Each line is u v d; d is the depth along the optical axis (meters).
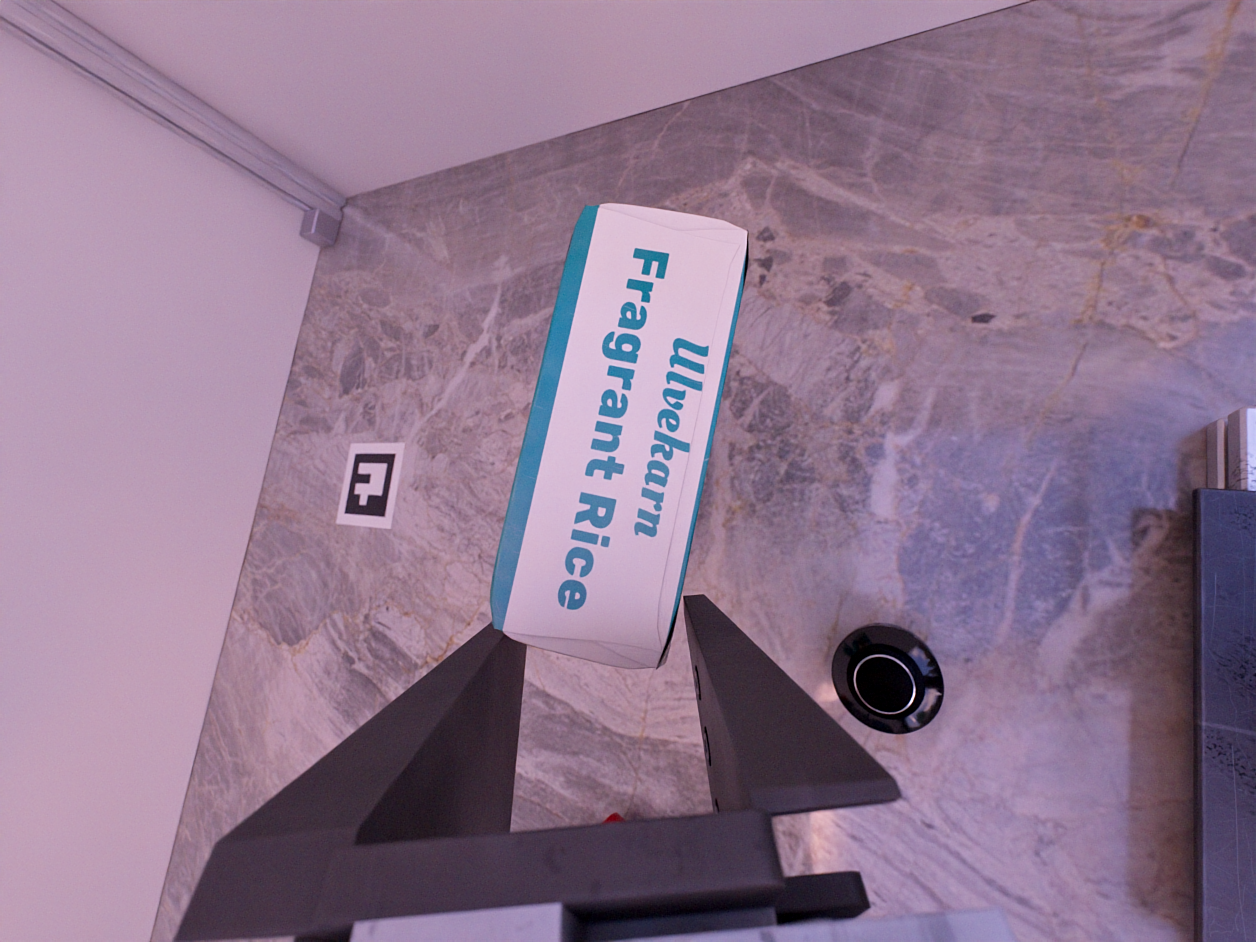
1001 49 0.309
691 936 0.058
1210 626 0.199
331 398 0.553
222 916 0.062
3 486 0.417
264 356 0.575
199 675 0.541
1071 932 0.226
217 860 0.066
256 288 0.564
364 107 0.468
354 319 0.561
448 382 0.474
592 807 0.336
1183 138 0.261
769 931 0.057
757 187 0.367
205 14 0.397
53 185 0.430
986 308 0.287
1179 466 0.239
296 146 0.535
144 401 0.489
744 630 0.313
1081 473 0.255
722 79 0.387
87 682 0.467
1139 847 0.222
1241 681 0.193
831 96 0.354
